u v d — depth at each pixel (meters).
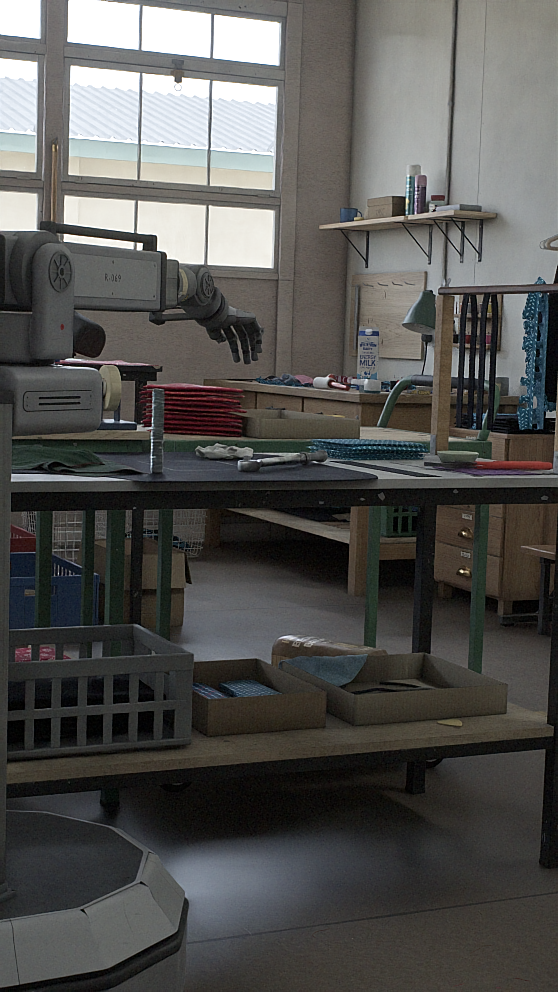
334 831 3.268
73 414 2.165
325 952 2.619
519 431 5.931
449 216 6.735
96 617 5.322
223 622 5.628
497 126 6.710
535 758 3.904
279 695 2.931
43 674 2.668
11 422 2.051
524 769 3.798
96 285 2.341
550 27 6.349
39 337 2.156
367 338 6.592
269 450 3.460
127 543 5.852
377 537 4.195
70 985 2.018
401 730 2.980
